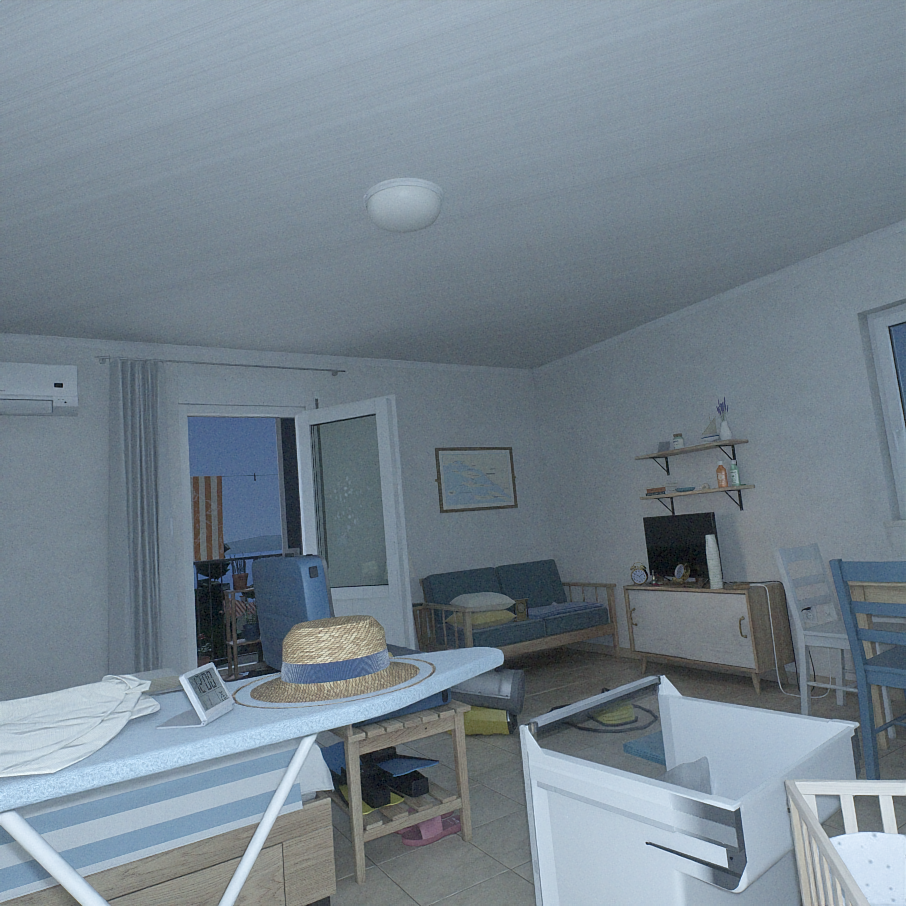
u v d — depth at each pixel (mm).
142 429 4135
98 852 1718
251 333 4348
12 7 1657
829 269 3816
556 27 1887
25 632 3807
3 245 2871
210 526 5815
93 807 1732
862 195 3125
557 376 5862
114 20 1725
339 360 5097
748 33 1980
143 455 4121
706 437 4424
